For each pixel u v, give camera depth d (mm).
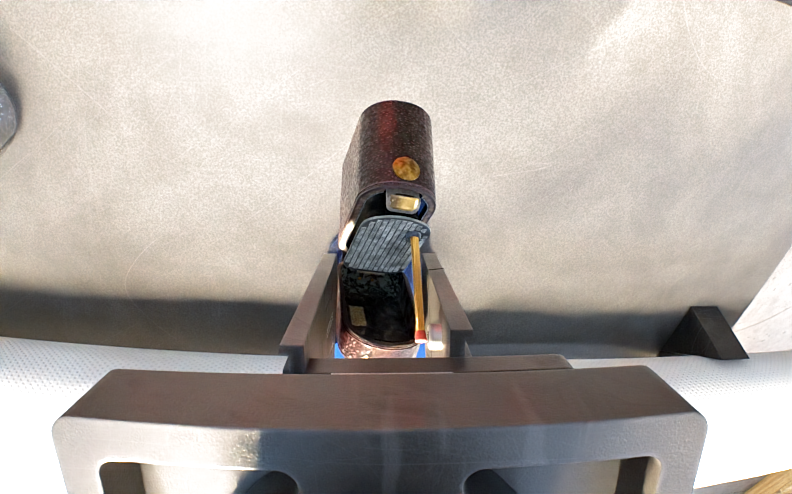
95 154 359
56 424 70
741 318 1561
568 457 72
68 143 351
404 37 326
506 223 432
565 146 387
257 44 320
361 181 164
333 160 381
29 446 343
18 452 342
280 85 340
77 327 476
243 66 329
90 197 382
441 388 83
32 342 406
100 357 397
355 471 72
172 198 390
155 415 73
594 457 72
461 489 73
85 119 340
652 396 77
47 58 308
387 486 73
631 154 396
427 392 82
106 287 444
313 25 316
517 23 324
